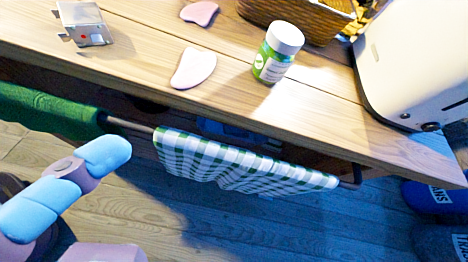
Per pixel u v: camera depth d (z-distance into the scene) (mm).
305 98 300
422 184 1279
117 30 251
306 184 327
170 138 274
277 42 221
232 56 297
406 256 1152
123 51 237
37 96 244
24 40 205
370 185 1345
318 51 386
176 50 266
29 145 853
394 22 311
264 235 966
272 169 306
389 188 1386
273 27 226
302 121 272
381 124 327
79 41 216
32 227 62
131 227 819
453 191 1101
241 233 938
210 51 287
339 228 1110
